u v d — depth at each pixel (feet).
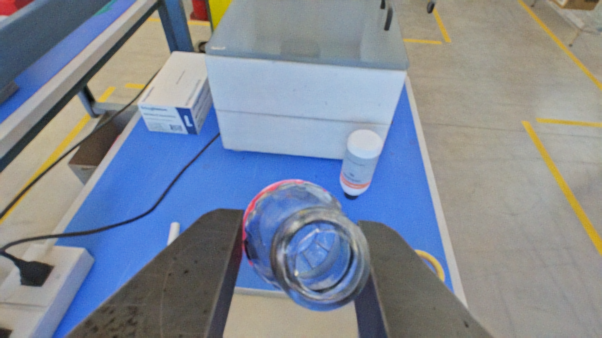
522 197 5.771
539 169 6.251
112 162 2.328
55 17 2.715
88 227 1.970
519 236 5.228
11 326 1.465
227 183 2.237
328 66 1.800
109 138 6.097
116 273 1.785
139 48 8.745
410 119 2.786
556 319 4.387
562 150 6.636
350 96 1.930
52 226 5.040
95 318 0.263
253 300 1.700
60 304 1.596
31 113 2.563
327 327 1.625
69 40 3.302
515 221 5.420
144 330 0.258
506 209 5.580
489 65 8.822
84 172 5.181
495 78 8.390
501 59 9.061
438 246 1.969
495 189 5.872
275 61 1.811
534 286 4.680
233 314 1.650
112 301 0.278
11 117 2.499
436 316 0.297
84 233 1.578
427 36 9.861
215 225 0.380
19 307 1.525
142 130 2.566
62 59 3.061
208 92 2.699
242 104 2.053
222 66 1.855
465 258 4.929
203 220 0.386
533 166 6.299
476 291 4.593
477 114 7.345
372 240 0.384
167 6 4.566
